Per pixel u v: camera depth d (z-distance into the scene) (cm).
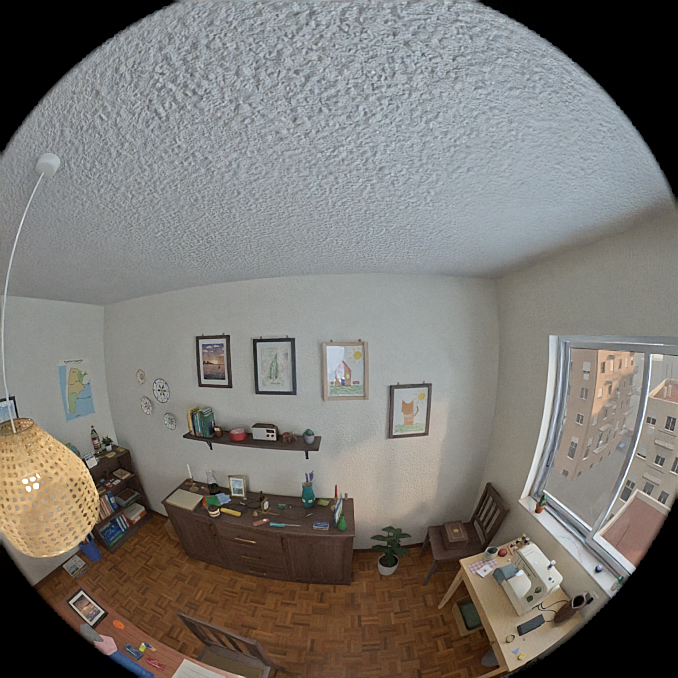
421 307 160.9
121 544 114.8
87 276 92.3
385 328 163.3
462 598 80.8
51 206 25.4
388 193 63.5
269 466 173.2
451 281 158.4
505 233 76.9
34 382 85.3
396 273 161.1
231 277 157.0
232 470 175.8
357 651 56.5
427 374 162.4
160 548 137.1
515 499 108.7
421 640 56.3
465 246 100.2
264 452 172.9
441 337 160.7
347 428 167.7
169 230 73.9
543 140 21.2
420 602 97.2
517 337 132.8
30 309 80.2
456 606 75.5
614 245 38.2
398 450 165.9
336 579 127.6
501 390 152.3
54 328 112.7
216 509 133.7
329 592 122.0
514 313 134.7
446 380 161.6
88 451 139.7
